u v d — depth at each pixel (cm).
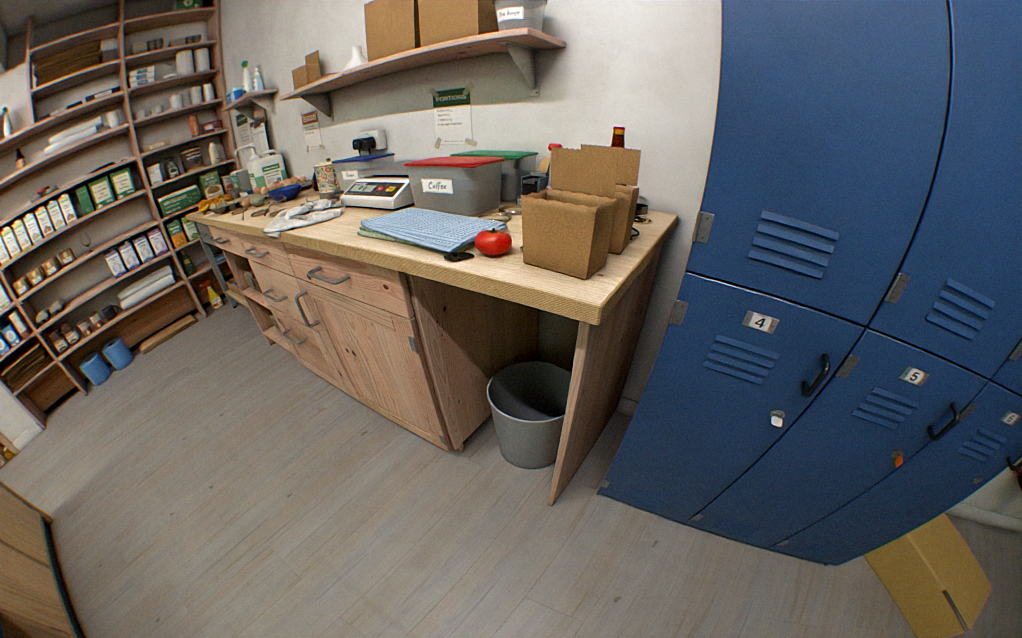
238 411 135.7
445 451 123.7
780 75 25.0
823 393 45.6
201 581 67.3
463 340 93.6
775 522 68.6
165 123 134.3
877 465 44.1
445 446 110.8
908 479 40.1
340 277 80.2
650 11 50.1
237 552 80.6
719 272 45.9
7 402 73.9
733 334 50.2
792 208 34.7
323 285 88.0
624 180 55.2
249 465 112.1
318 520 96.5
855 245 32.0
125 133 112.7
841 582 61.7
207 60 122.6
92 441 104.9
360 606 72.7
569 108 78.1
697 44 51.3
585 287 48.4
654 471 81.3
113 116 93.3
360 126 115.8
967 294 22.9
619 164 53.7
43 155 68.8
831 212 31.8
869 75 18.0
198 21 101.4
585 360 58.8
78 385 125.5
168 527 81.0
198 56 115.5
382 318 80.6
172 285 178.3
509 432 101.4
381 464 118.0
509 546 92.6
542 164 80.7
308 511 98.9
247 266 149.8
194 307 210.2
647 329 109.4
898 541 54.6
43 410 107.2
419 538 94.3
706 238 44.0
